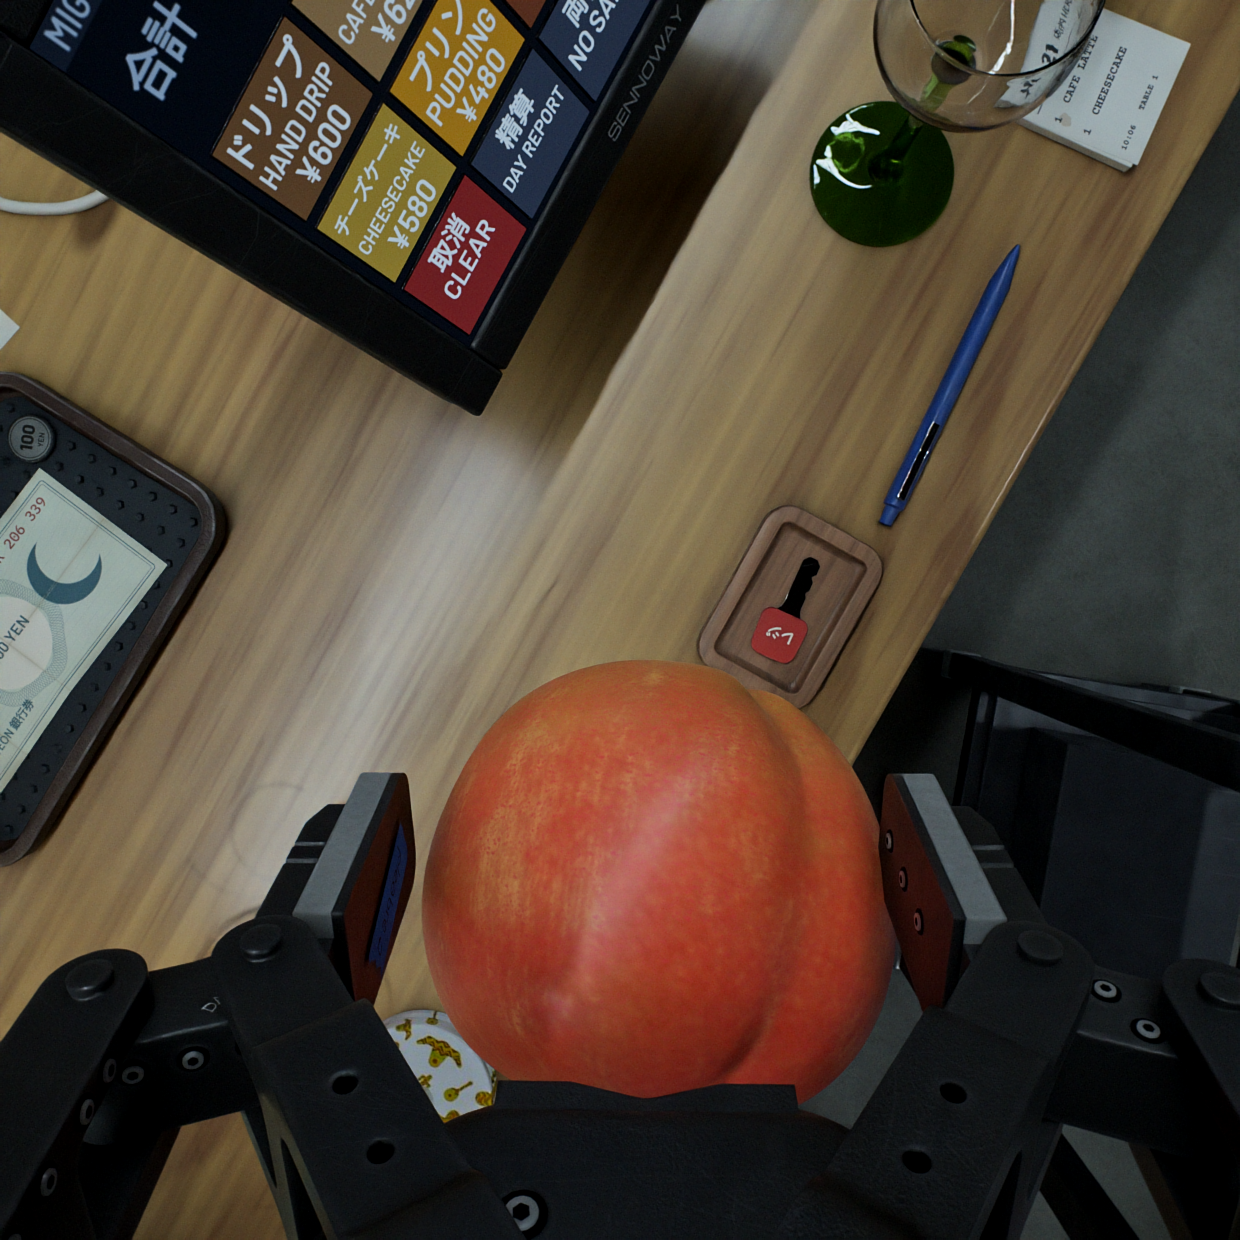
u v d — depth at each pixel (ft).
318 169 0.932
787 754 0.542
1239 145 4.349
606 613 1.554
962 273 1.518
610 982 0.463
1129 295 4.387
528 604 1.558
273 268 0.941
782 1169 0.309
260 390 1.561
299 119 0.902
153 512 1.557
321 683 1.573
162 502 1.556
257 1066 0.337
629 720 0.520
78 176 0.835
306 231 0.953
